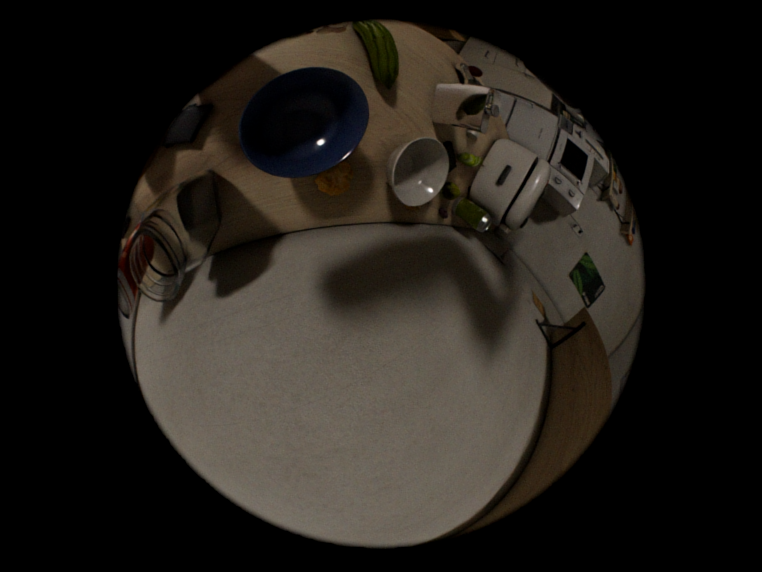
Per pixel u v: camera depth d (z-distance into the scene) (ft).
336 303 0.481
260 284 0.419
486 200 0.985
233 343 0.260
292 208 0.546
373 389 0.333
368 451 0.202
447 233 1.311
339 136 0.328
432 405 0.328
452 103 0.266
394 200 0.858
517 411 0.303
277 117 0.168
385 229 0.931
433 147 0.482
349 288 0.538
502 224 1.044
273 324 0.357
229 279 0.371
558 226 1.434
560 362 0.457
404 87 0.231
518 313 0.837
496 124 0.475
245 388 0.203
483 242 1.730
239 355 0.251
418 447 0.225
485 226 1.080
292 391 0.261
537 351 0.617
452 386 0.382
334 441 0.203
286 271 0.495
